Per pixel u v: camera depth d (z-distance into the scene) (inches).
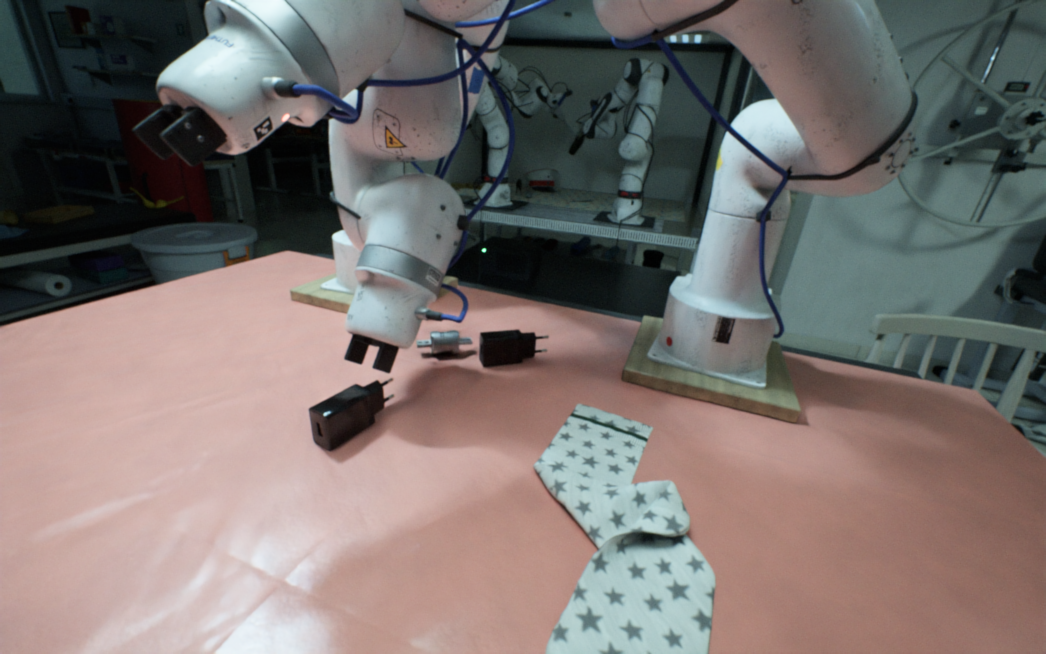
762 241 17.72
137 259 117.07
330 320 24.36
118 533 11.69
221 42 9.78
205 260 85.94
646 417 18.12
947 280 98.52
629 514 12.84
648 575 11.55
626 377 20.38
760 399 18.65
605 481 14.38
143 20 173.85
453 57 14.95
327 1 10.48
